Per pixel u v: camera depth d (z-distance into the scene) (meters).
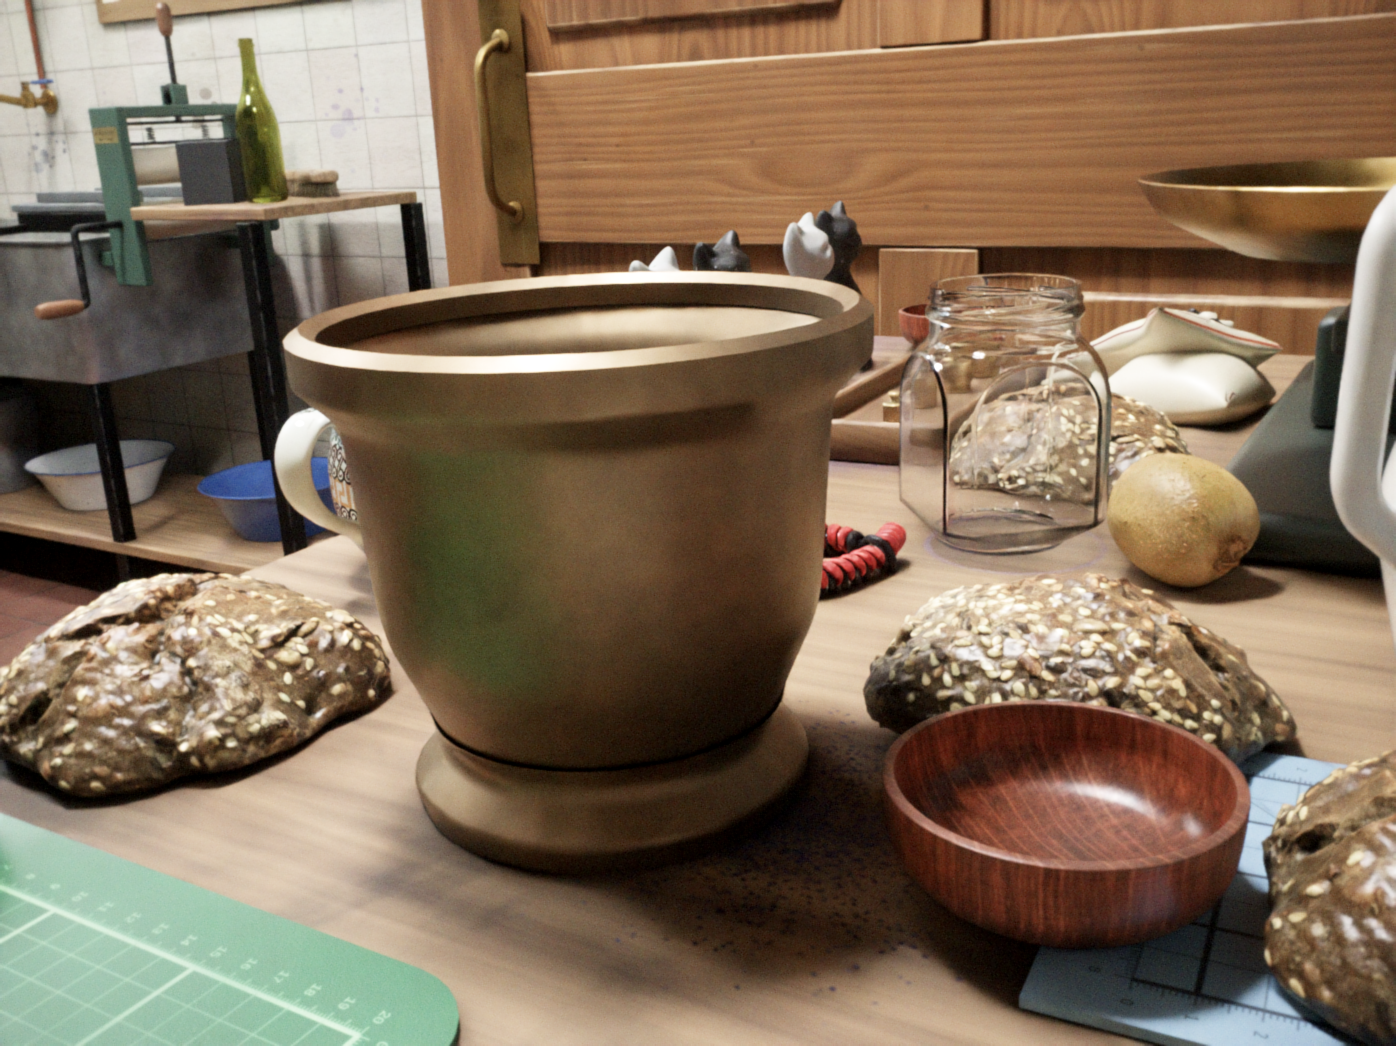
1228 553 0.487
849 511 0.620
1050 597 0.385
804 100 1.145
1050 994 0.277
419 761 0.378
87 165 3.464
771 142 1.172
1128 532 0.502
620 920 0.315
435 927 0.316
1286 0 0.952
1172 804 0.321
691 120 1.206
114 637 0.403
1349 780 0.295
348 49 2.916
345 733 0.419
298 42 2.983
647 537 0.302
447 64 1.326
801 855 0.338
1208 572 0.490
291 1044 0.274
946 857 0.282
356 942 0.312
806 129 1.152
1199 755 0.315
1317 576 0.511
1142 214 1.030
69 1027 0.282
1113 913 0.270
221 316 3.086
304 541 2.677
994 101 1.064
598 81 1.244
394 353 0.378
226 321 3.100
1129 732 0.332
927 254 1.127
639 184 1.252
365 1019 0.280
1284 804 0.312
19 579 3.330
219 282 3.071
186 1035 0.278
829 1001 0.283
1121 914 0.271
